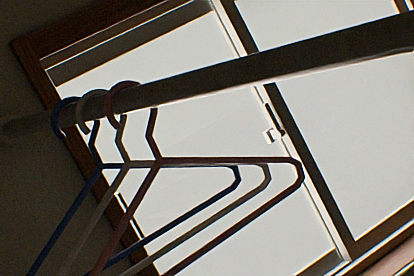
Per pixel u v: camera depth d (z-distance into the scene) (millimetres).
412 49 548
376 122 1780
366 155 1762
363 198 1752
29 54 1334
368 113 1771
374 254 1730
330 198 1701
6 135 1285
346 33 593
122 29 1505
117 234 904
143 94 866
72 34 1369
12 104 1329
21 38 1330
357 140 1754
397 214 1778
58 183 1356
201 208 1147
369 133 1769
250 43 1637
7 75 1329
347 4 1764
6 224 1313
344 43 591
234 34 1630
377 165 1774
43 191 1343
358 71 1766
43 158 1347
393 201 1787
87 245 1371
